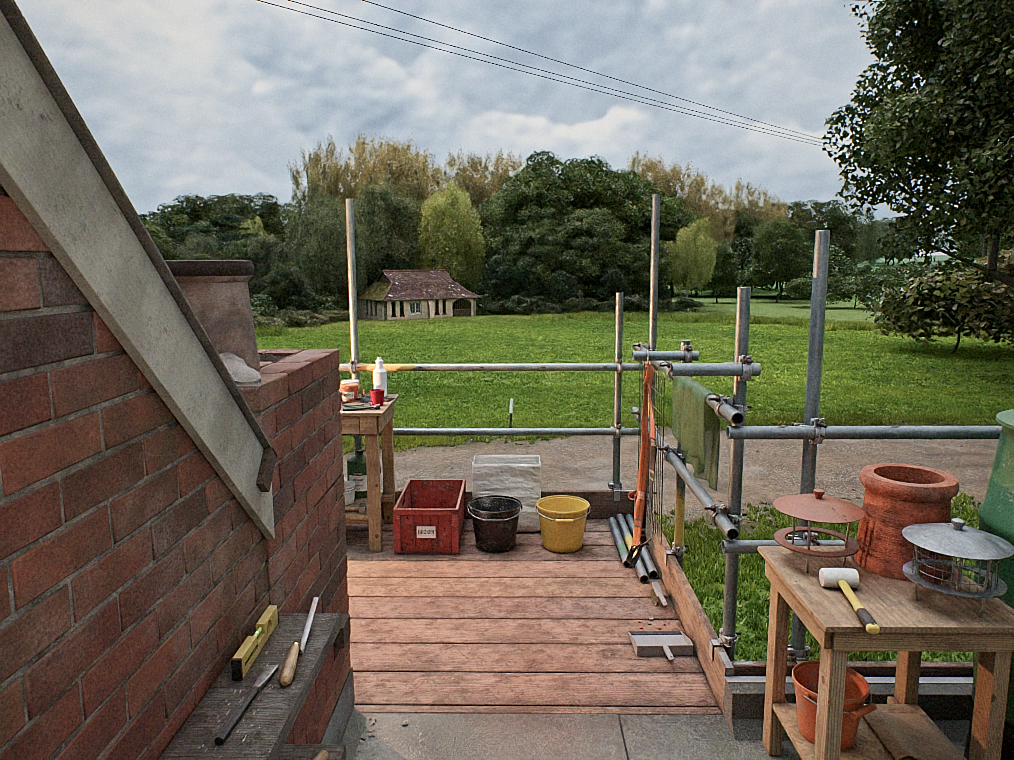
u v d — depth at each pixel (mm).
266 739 1307
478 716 2760
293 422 2038
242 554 1674
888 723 2339
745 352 2712
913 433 2591
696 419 3100
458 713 2781
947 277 34519
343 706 2569
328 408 2395
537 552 4315
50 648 989
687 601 3347
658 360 3604
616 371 4734
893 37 26700
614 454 4860
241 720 1362
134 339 1156
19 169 890
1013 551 1983
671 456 3656
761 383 25844
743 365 2663
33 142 916
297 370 2053
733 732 2629
